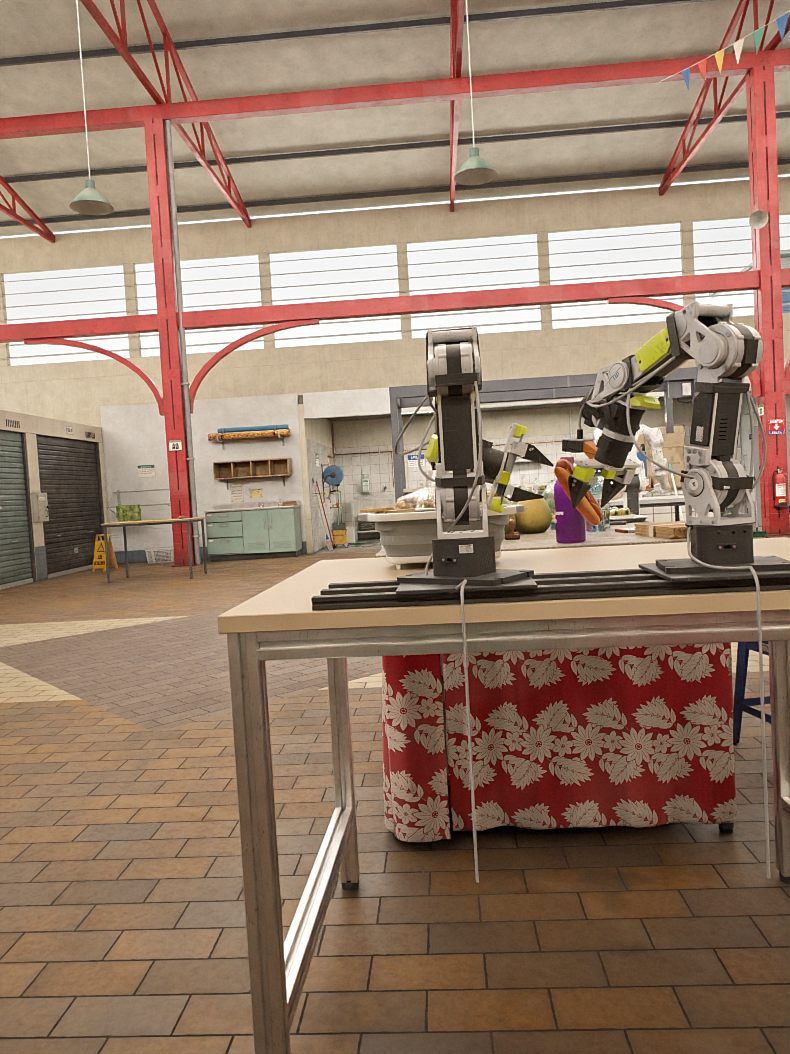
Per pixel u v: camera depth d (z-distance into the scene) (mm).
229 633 1165
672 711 2173
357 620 1138
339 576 1610
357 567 1780
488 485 16620
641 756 2172
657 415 16351
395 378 17924
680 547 1819
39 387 18422
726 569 1094
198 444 13505
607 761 2196
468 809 2209
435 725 2208
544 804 2198
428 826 2199
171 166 12196
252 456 13460
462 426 1201
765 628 1107
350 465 16772
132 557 13656
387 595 1145
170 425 12342
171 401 12323
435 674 2203
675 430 17614
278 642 1170
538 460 1411
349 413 13327
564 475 1389
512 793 2220
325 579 1569
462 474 1204
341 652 1152
